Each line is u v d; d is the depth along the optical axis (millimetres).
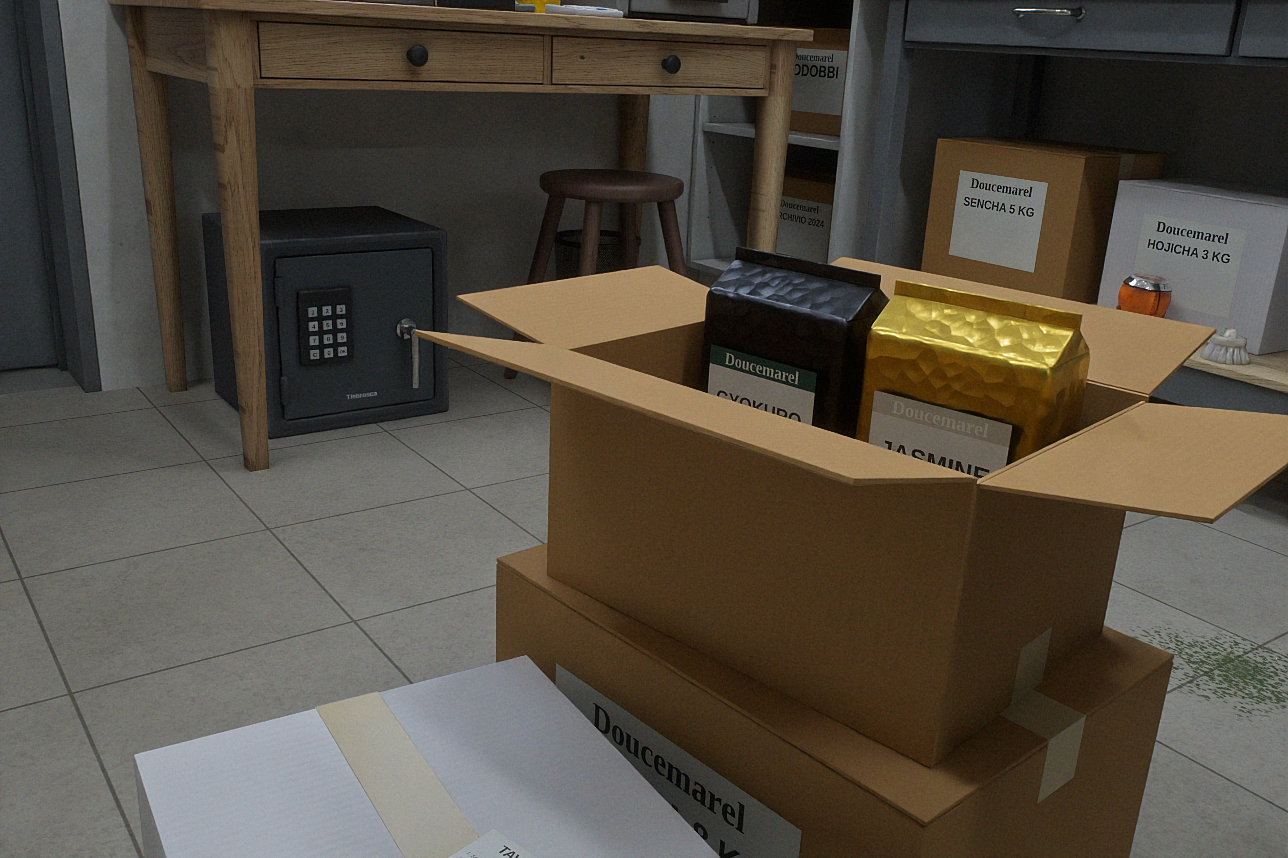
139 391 2305
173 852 701
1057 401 794
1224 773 1246
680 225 3016
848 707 754
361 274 2088
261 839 716
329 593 1535
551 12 2151
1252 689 1417
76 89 2113
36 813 1089
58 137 2119
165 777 769
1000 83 2760
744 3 2375
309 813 741
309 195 2422
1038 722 774
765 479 763
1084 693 813
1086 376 831
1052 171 2272
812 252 2842
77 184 2160
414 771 788
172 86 2206
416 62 1860
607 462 867
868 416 871
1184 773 1243
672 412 649
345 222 2185
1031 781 755
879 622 722
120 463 1936
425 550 1675
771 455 589
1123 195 2194
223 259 2130
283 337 2038
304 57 1785
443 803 757
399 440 2110
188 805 743
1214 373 1945
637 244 2676
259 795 756
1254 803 1198
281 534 1702
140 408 2208
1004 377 795
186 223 2295
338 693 1309
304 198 2418
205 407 2232
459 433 2162
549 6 2156
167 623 1439
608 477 870
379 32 1842
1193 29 1880
